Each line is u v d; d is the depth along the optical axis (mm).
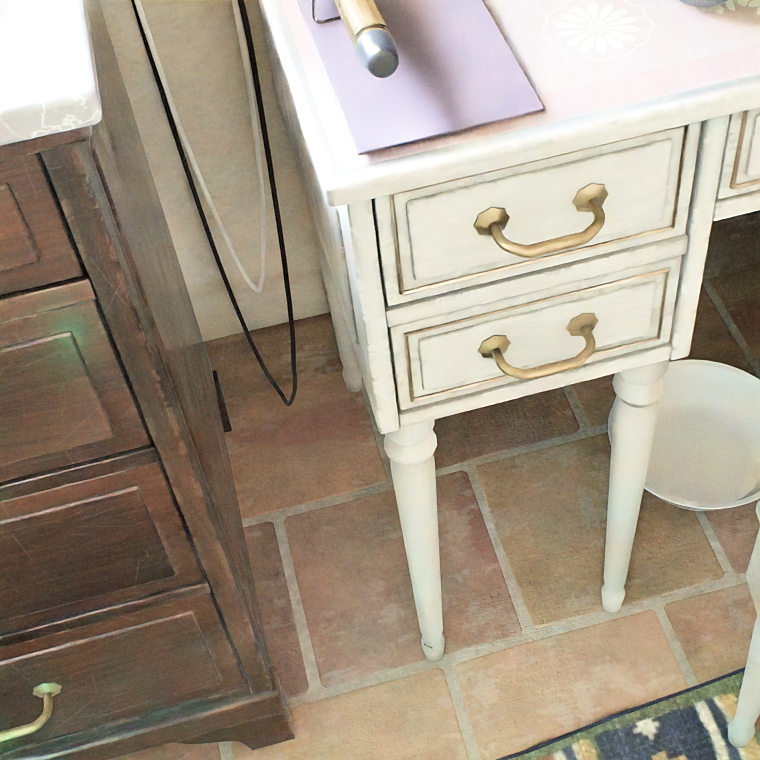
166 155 1338
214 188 1390
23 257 740
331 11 874
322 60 836
